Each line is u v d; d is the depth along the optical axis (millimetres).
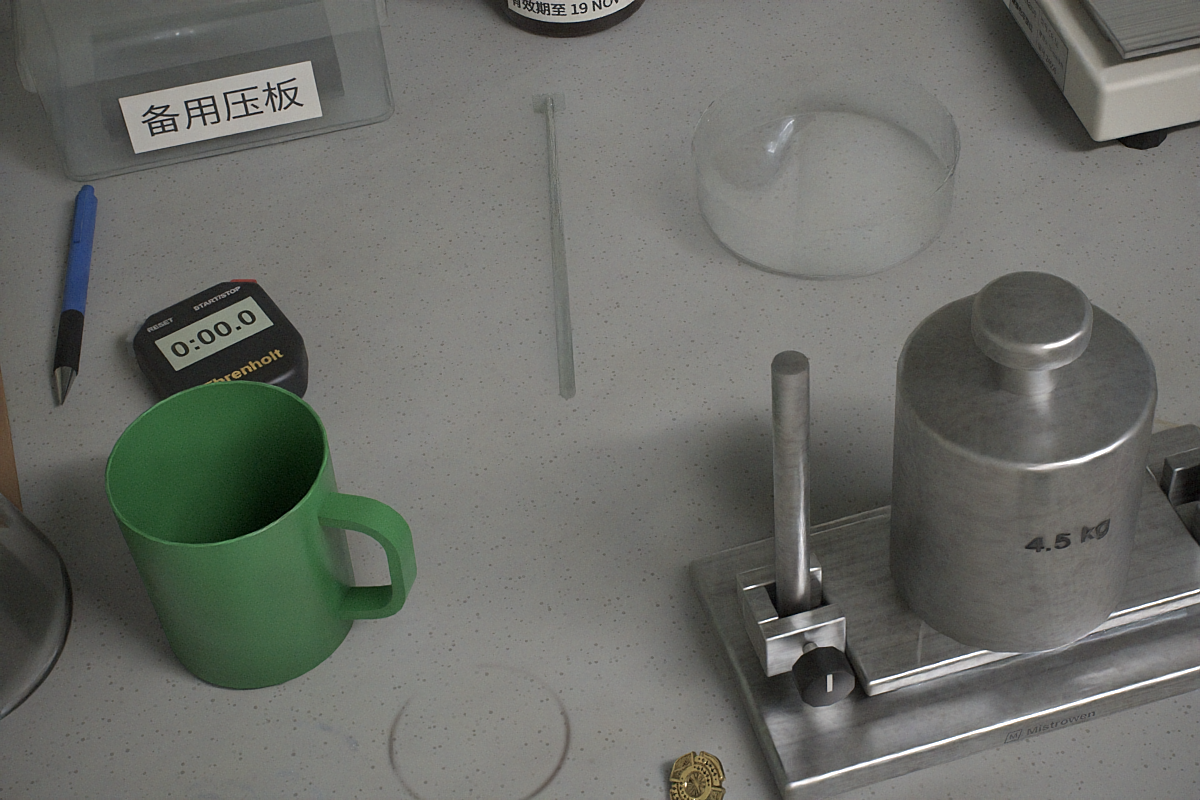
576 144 1000
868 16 1053
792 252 936
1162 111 947
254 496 819
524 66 1046
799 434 675
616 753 758
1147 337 884
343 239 965
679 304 918
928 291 913
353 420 884
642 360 896
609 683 780
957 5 1054
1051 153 970
